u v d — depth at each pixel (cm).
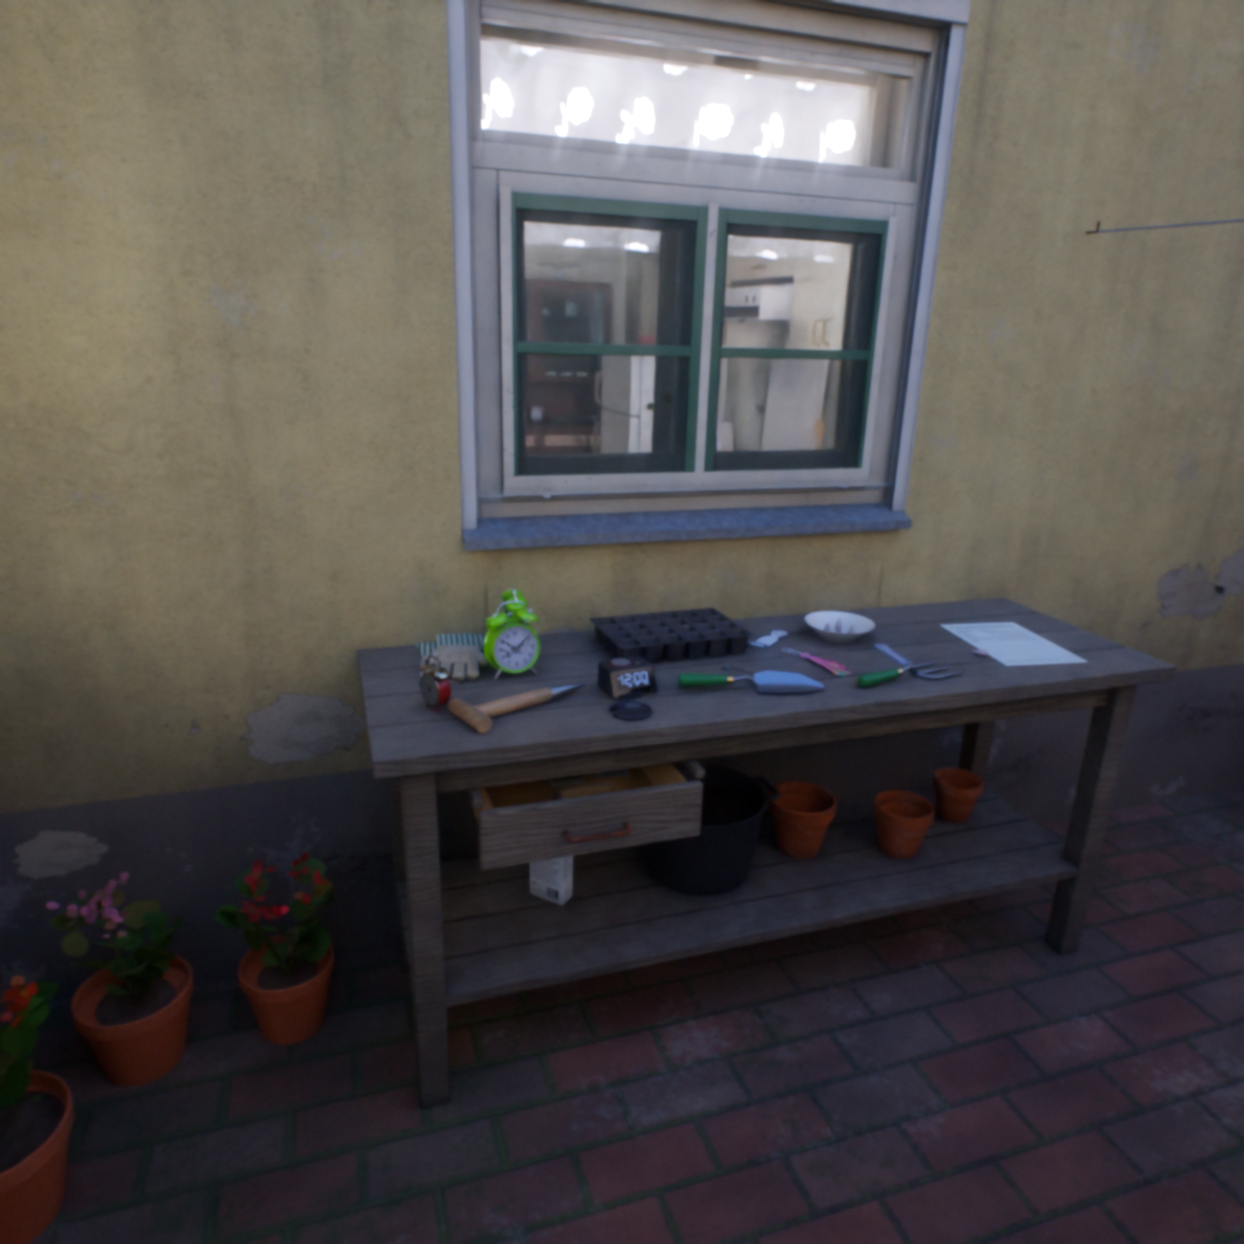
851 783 264.2
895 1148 175.2
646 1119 180.1
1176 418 261.1
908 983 220.3
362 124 172.9
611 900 206.1
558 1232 157.0
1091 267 235.9
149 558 184.5
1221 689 304.3
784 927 198.1
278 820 210.8
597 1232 157.2
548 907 202.9
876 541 240.7
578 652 203.4
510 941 191.3
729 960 226.6
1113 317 243.0
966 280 225.2
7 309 164.0
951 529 247.5
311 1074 188.5
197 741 199.1
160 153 164.1
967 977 223.0
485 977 180.2
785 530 226.7
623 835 167.1
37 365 168.1
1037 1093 189.0
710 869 205.2
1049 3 209.9
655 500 222.0
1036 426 246.0
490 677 186.9
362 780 214.5
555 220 193.5
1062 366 242.6
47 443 172.5
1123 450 258.4
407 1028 201.6
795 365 222.0
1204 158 236.7
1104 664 205.0
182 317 173.2
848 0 194.8
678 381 216.5
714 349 213.3
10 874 195.0
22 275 163.1
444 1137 174.8
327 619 200.0
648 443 215.9
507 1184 165.6
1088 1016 211.2
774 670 195.4
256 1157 169.5
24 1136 153.7
